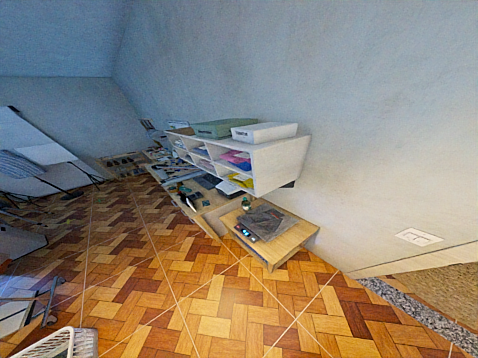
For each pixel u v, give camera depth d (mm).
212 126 567
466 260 478
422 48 291
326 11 346
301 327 916
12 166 1994
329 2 334
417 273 1128
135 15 862
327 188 706
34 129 2169
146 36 925
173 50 830
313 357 806
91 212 2200
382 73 348
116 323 1005
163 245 1557
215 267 1300
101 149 2858
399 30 296
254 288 1129
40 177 2529
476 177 353
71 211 2266
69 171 2699
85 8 812
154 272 1303
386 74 345
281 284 1139
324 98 466
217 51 630
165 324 980
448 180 391
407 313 935
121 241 1651
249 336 899
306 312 978
